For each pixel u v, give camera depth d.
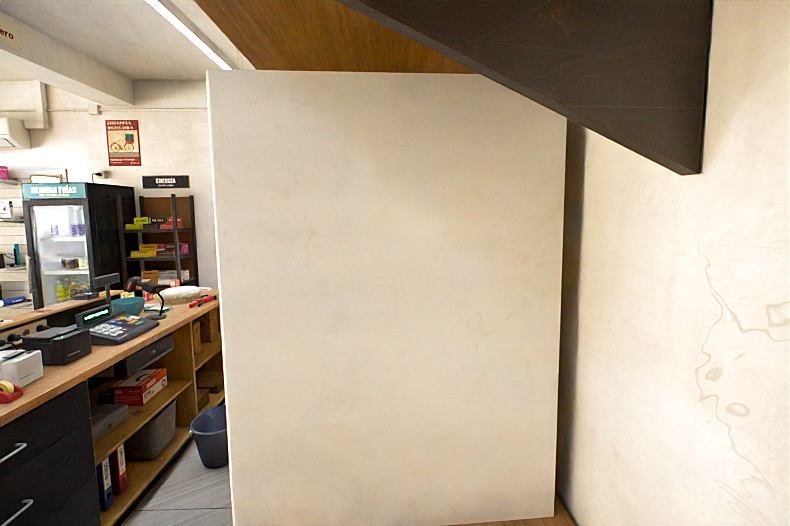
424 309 0.220
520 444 0.234
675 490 0.155
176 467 2.162
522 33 0.133
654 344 0.166
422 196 0.213
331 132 0.206
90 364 1.558
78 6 2.287
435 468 0.231
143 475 1.940
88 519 1.498
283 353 0.216
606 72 0.135
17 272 3.691
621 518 0.192
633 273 0.180
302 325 0.215
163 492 1.968
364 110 0.206
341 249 0.213
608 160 0.199
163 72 3.363
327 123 0.205
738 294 0.126
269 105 0.202
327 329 0.216
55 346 1.533
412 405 0.225
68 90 3.105
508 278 0.223
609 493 0.202
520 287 0.224
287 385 0.218
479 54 0.133
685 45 0.135
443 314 0.221
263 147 0.204
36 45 2.566
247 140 0.203
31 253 3.084
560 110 0.141
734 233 0.127
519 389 0.230
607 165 0.200
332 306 0.215
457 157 0.213
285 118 0.203
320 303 0.215
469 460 0.232
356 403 0.222
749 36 0.121
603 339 0.206
